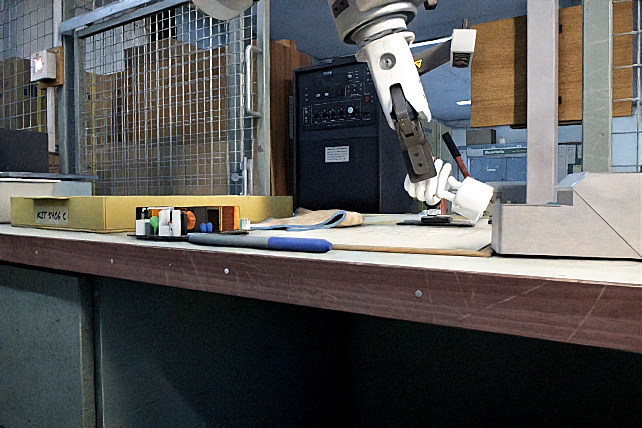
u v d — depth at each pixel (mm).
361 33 584
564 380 764
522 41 1992
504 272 276
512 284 265
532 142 1880
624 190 318
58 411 558
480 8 3556
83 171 1466
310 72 2027
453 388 863
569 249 328
